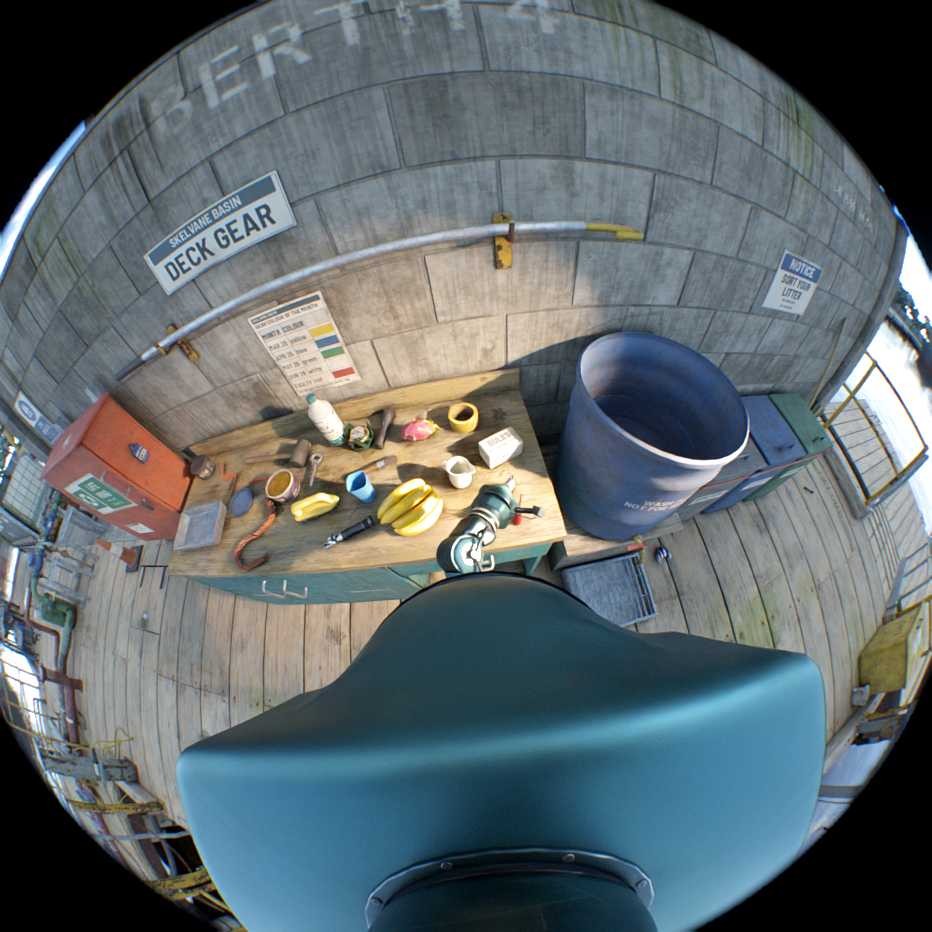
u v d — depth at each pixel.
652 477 0.682
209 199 0.388
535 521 0.786
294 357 0.869
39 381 0.470
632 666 0.063
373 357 0.932
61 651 1.070
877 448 1.580
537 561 1.098
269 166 0.380
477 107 0.342
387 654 0.084
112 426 0.692
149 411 0.894
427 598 0.107
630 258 0.675
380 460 0.943
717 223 0.514
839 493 1.278
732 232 0.523
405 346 0.913
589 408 0.719
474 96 0.317
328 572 0.869
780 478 1.189
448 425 1.011
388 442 1.008
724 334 0.894
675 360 0.854
